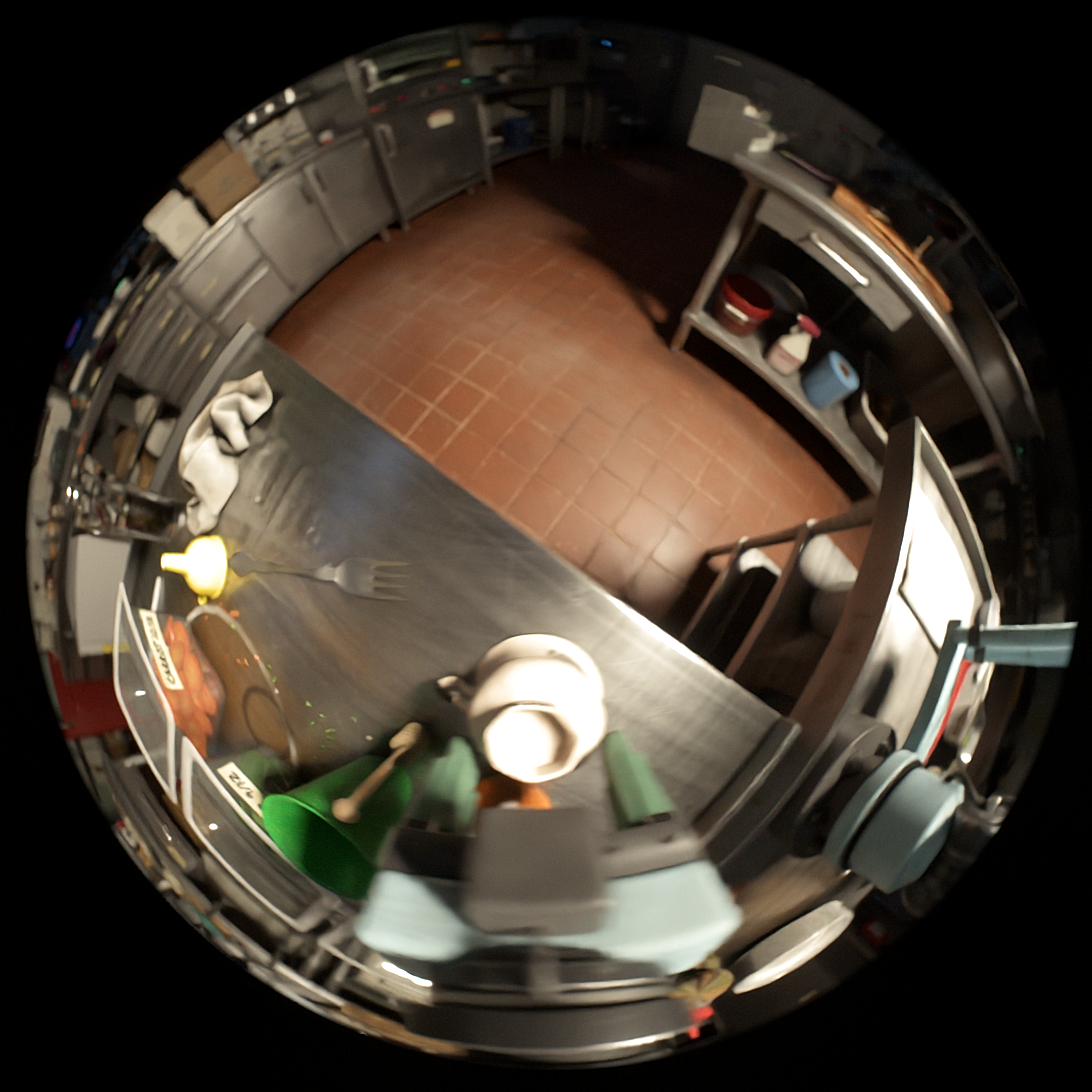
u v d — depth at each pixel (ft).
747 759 0.661
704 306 3.162
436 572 0.708
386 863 0.185
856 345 3.139
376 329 3.905
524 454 3.679
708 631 2.700
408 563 0.651
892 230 0.839
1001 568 1.987
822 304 3.427
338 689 0.666
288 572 0.684
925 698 0.483
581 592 0.709
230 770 0.393
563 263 4.113
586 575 3.528
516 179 4.626
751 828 0.583
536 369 3.824
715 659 2.515
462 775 0.395
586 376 3.823
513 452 3.679
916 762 0.356
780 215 1.275
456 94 1.476
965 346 0.814
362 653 0.680
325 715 0.654
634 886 0.175
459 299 3.977
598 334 3.918
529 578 0.711
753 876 0.616
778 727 0.654
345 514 0.719
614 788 0.412
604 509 3.619
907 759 0.373
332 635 0.682
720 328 3.120
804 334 2.380
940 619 0.714
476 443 3.685
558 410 3.754
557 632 0.698
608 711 0.678
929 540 0.759
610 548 3.569
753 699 0.684
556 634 0.698
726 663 2.511
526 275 4.059
